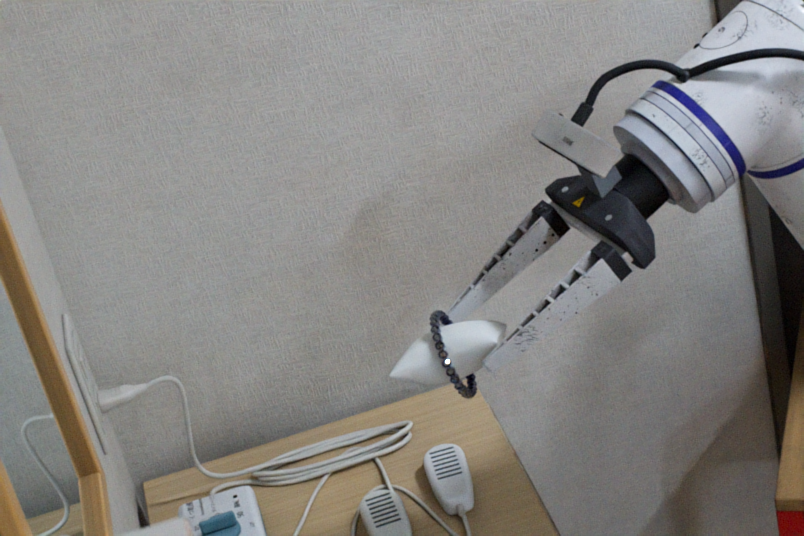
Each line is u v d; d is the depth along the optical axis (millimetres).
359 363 1718
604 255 1234
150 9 1515
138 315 1644
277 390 1712
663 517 1886
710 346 1798
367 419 1698
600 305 1747
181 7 1521
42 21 1500
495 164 1653
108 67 1531
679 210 1718
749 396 1838
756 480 1890
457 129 1628
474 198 1664
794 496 1567
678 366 1801
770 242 1747
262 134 1589
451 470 1553
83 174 1570
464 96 1615
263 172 1606
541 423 1796
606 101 1648
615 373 1788
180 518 460
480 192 1662
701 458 1861
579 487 1843
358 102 1595
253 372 1698
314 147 1606
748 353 1812
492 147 1644
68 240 1595
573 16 1602
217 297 1653
